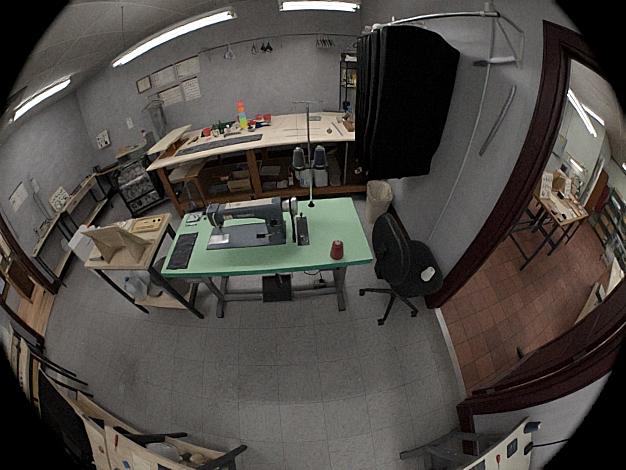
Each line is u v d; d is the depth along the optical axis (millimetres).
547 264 1567
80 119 1738
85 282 1598
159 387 1003
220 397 1053
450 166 1147
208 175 2736
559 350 390
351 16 1788
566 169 1911
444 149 1174
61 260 1524
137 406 802
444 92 868
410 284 1154
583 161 1298
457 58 710
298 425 944
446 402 918
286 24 1851
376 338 1388
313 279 1794
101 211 2782
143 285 1353
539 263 1613
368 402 1042
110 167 2490
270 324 1503
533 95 366
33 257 871
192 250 1075
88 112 1792
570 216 1062
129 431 487
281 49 2132
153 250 964
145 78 1908
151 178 2287
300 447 818
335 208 1295
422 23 860
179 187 2790
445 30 699
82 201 2207
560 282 1303
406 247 920
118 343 1179
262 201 999
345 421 955
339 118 2366
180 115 2565
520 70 367
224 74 2269
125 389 875
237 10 1560
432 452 567
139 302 1314
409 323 1444
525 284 1467
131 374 1004
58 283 1381
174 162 1772
